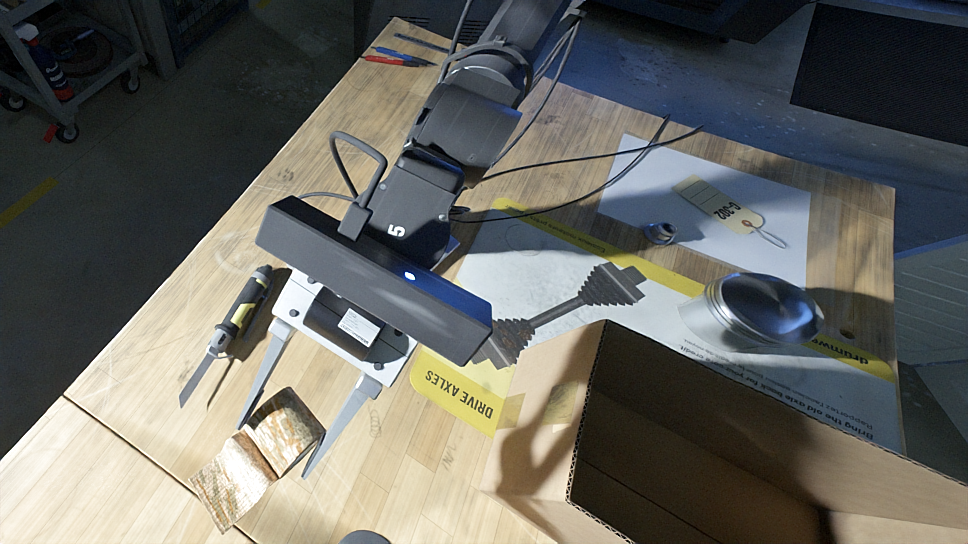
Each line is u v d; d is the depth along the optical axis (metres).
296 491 0.505
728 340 0.606
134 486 0.499
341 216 0.697
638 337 0.455
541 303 0.641
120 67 1.697
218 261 0.642
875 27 2.326
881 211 0.760
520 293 0.647
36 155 1.697
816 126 2.017
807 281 0.690
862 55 2.229
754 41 2.117
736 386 0.441
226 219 0.679
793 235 0.730
